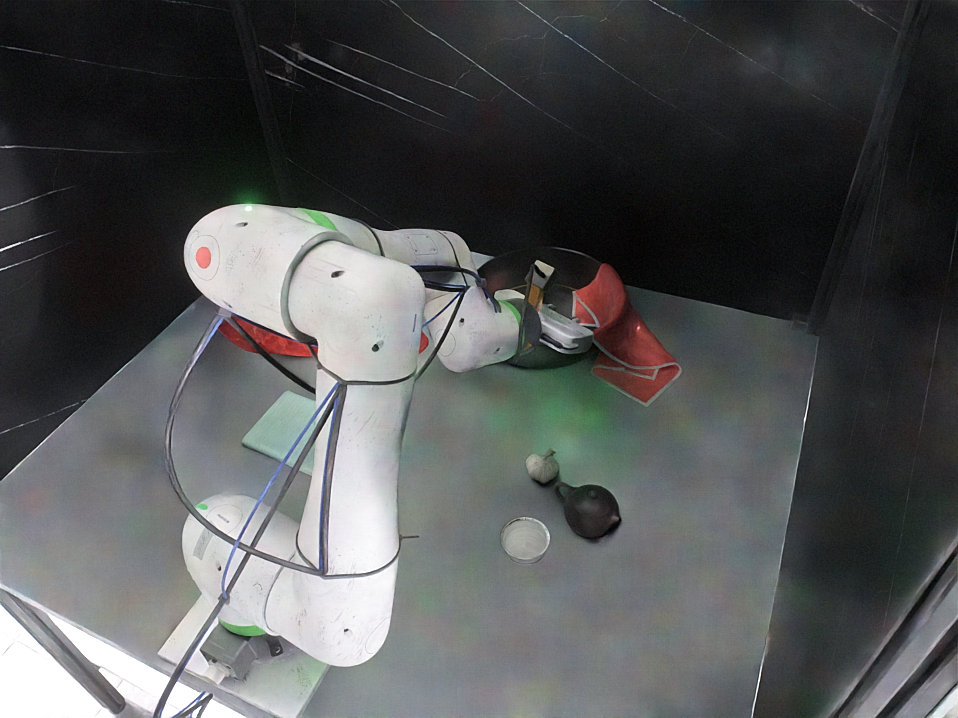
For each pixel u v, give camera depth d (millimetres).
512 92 1490
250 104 1742
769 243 1468
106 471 1371
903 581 474
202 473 1355
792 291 1516
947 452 455
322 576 816
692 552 1179
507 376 1494
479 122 1568
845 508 742
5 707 1788
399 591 1159
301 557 841
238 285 765
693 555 1175
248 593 904
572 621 1106
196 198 1658
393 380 747
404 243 1054
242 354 1589
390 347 728
